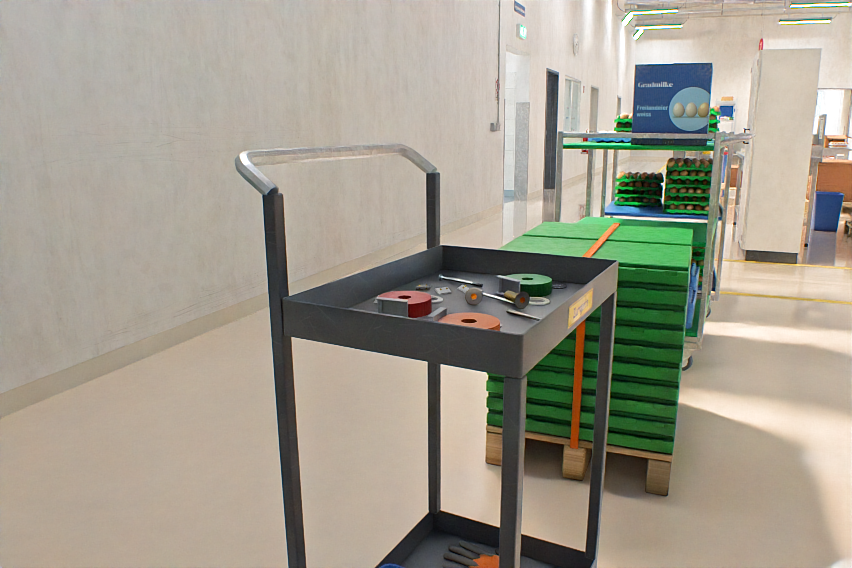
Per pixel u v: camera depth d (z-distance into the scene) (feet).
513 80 34.676
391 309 3.591
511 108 35.052
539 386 6.899
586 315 3.606
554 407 6.832
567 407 6.833
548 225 8.685
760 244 18.020
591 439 6.763
